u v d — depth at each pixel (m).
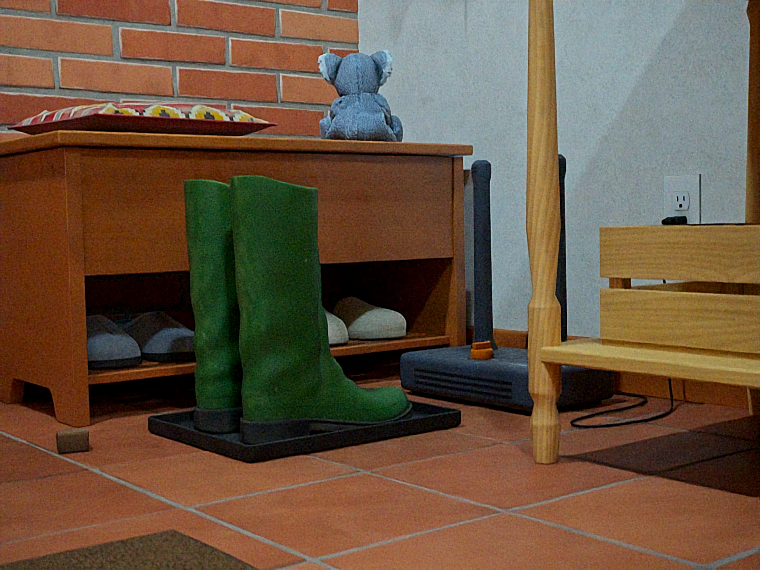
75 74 2.098
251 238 1.479
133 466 1.425
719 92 1.769
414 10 2.352
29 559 1.008
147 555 1.016
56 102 2.077
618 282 1.367
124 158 1.745
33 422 1.760
